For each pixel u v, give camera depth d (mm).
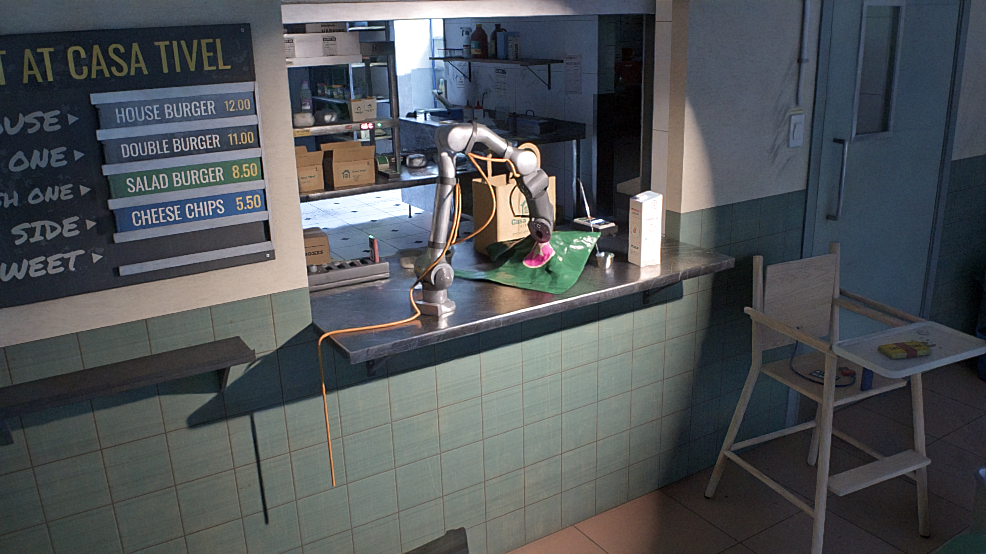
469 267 2499
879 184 3261
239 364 1853
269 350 2043
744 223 2878
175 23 1735
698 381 2960
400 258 2627
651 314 2741
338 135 8608
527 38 6078
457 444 2438
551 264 2347
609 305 2627
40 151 1641
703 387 2984
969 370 3871
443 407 2376
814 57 2860
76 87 1648
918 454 2558
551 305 2171
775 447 3250
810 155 2969
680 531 2740
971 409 3490
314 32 4022
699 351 2921
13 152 1615
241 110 1835
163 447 1957
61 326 1765
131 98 1701
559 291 2249
